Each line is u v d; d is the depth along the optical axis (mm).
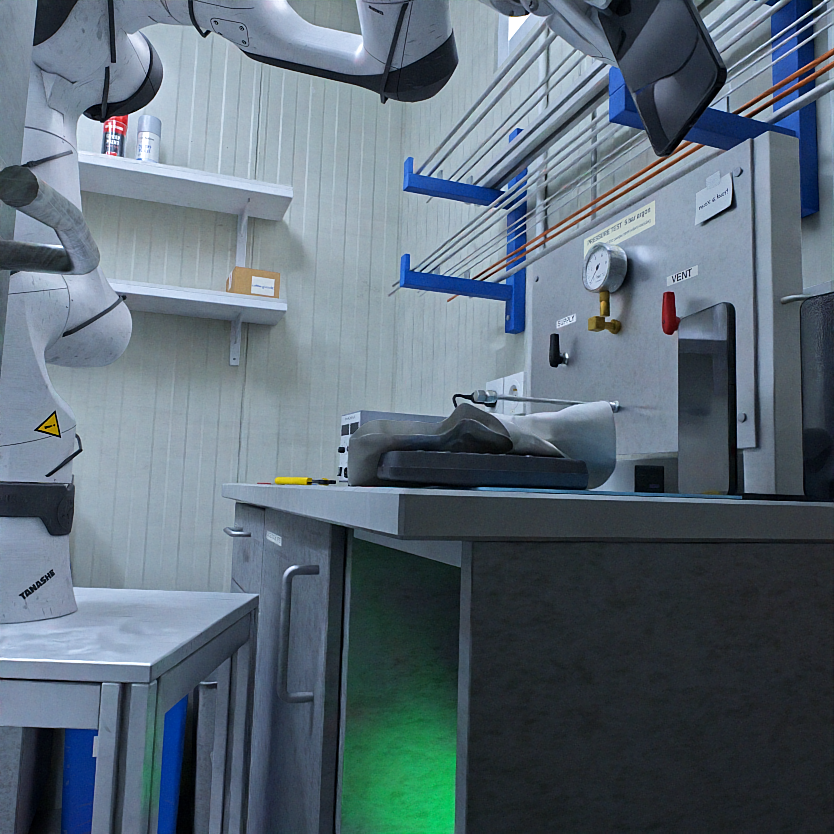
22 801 1487
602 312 893
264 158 2298
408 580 710
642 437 840
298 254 2309
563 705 445
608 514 466
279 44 792
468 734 422
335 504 566
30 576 734
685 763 472
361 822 673
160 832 1666
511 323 1553
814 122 873
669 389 801
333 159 2379
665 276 820
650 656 470
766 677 502
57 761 1951
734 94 1011
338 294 2344
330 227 2354
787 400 672
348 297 2355
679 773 470
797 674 512
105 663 575
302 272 2309
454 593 725
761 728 497
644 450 835
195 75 2244
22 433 742
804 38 880
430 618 714
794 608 516
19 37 434
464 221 1920
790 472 666
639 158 1210
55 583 757
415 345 2228
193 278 2189
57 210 312
